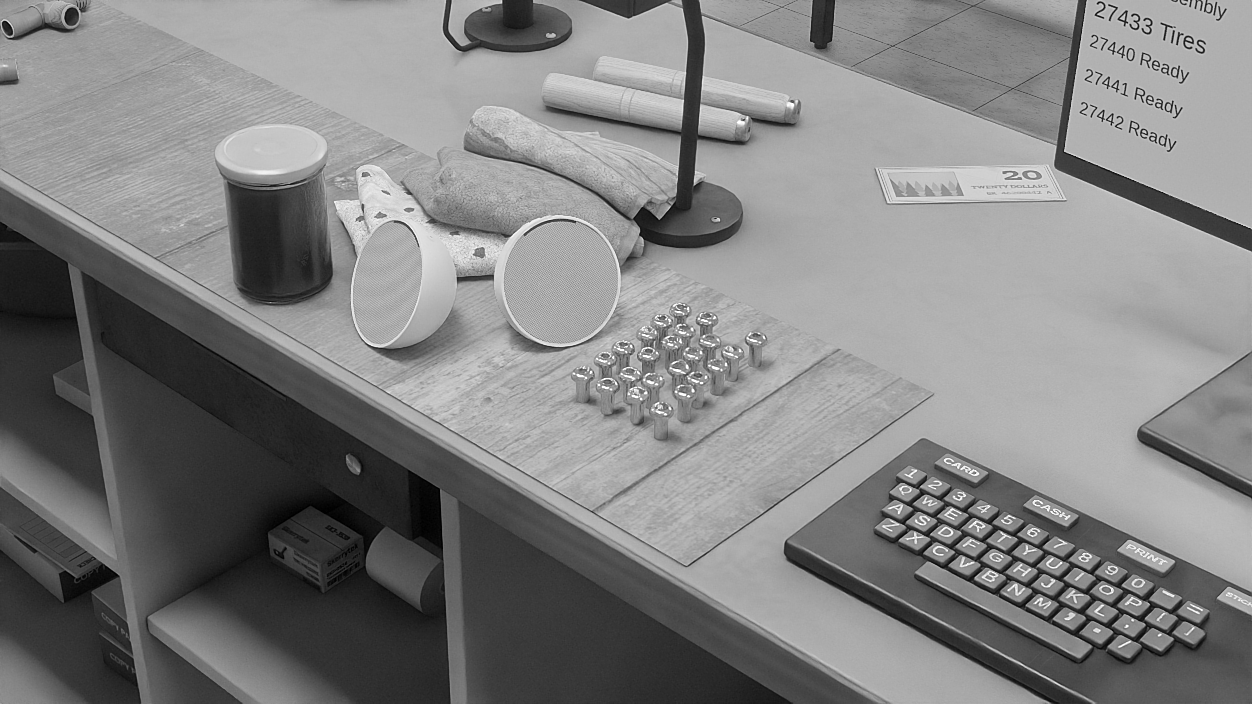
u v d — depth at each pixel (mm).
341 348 1477
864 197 1690
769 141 1778
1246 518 1315
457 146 1763
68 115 1804
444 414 1406
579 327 1483
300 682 1856
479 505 1373
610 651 1679
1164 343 1498
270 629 1919
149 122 1794
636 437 1384
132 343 1683
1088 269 1591
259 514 1999
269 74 1886
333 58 1919
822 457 1366
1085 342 1498
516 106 1833
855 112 1830
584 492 1329
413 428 1393
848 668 1186
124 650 2336
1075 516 1282
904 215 1664
